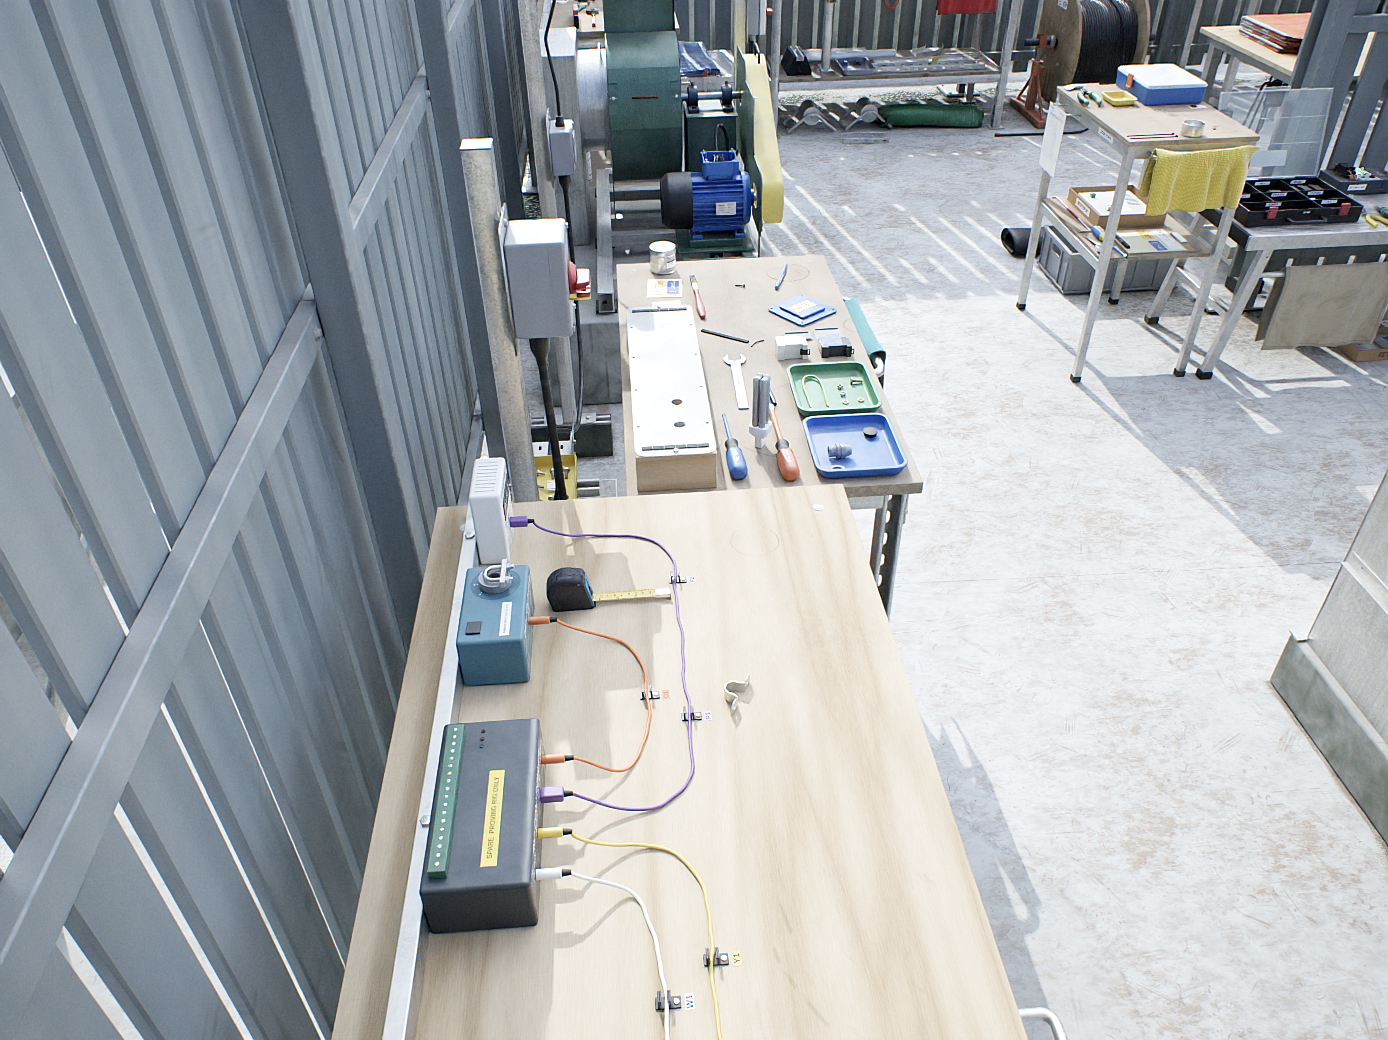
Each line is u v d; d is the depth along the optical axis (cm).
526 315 153.0
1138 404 336.2
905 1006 98.2
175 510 102.4
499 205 148.7
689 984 100.3
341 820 151.2
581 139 350.6
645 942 103.9
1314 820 208.2
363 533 171.5
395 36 220.6
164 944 94.8
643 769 121.3
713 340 214.9
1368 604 206.9
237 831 113.6
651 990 99.9
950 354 365.5
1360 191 342.7
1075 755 222.5
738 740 124.5
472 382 299.2
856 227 460.1
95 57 91.8
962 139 555.0
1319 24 335.0
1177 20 601.6
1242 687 237.1
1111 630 252.9
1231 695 235.3
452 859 103.4
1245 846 203.7
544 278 149.7
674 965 101.9
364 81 190.8
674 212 332.2
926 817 115.2
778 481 174.1
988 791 215.4
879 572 192.4
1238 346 366.0
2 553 74.3
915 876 109.3
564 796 113.5
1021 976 183.4
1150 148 301.4
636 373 189.9
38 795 76.8
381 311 193.3
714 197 331.0
